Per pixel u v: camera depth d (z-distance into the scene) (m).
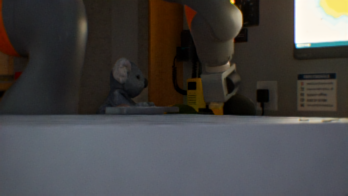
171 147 0.732
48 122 0.798
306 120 0.845
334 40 2.490
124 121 0.836
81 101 3.420
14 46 2.020
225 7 2.444
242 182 0.762
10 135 0.671
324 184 0.801
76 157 0.694
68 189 0.692
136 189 0.718
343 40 2.464
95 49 3.457
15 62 3.259
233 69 2.603
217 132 0.751
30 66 1.986
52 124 0.733
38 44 1.973
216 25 2.445
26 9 1.974
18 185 0.674
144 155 0.721
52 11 1.968
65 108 2.007
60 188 0.689
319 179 0.798
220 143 0.753
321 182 0.799
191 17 2.499
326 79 2.537
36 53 1.978
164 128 0.729
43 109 1.978
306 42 2.573
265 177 0.773
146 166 0.722
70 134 0.692
